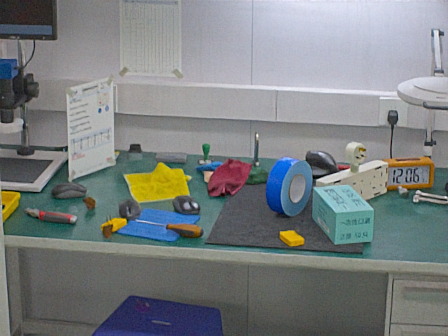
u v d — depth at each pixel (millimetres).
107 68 3585
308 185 3123
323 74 3493
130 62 3567
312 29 3455
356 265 2836
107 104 3399
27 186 3247
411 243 2928
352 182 3159
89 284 3822
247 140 3591
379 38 3434
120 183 3340
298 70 3500
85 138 3353
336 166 3356
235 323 3788
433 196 3221
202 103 3533
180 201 3113
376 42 3439
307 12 3442
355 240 2916
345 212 2886
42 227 3009
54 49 3591
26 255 3824
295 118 3505
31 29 3338
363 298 3696
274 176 3035
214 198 3230
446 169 3485
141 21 3523
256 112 3517
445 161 3519
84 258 3795
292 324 3760
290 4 3442
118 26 3539
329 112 3484
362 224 2907
